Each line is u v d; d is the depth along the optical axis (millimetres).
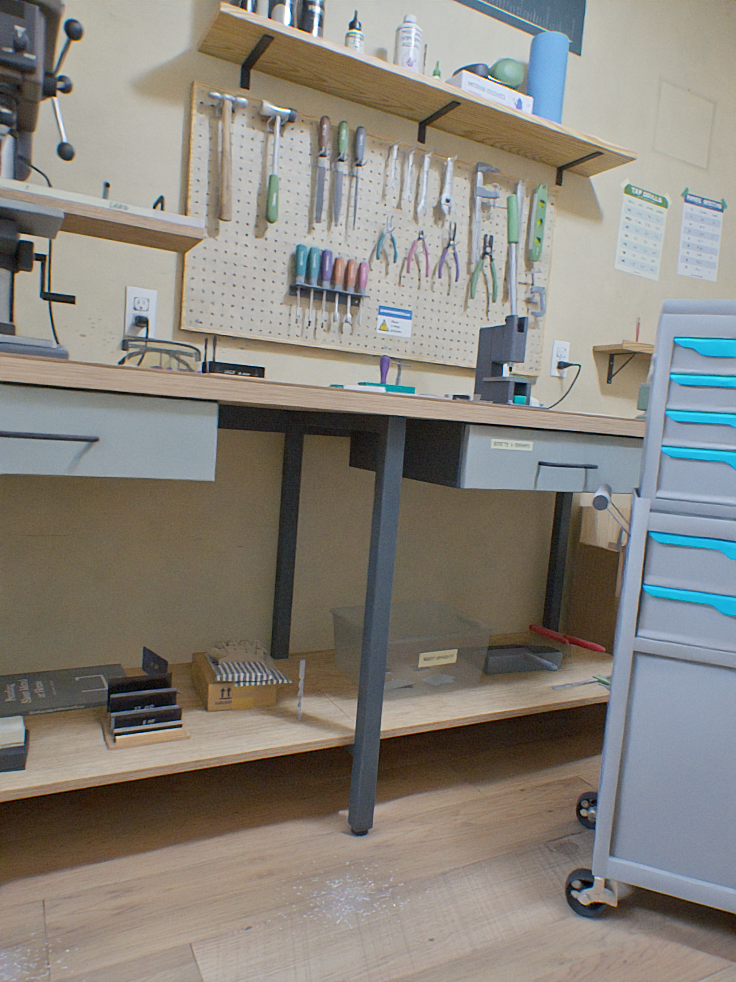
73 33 1140
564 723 2070
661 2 2289
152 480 1712
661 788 1186
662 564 1164
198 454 1152
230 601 1844
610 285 2335
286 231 1768
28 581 1608
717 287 2584
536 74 1953
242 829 1414
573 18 2131
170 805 1480
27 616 1616
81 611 1671
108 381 1062
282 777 1631
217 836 1385
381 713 1407
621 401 2424
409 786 1636
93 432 1072
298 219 1779
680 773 1174
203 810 1471
